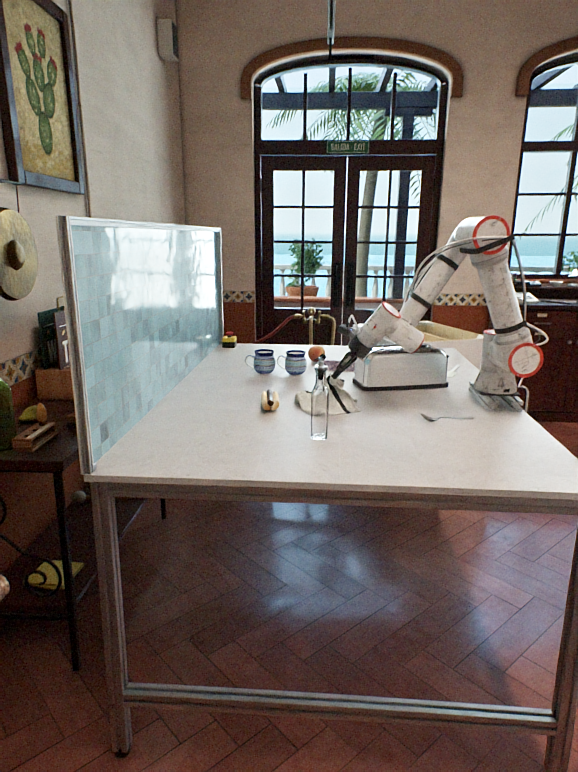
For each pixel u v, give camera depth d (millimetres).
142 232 1797
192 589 2406
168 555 2658
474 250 1731
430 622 2216
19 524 2293
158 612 2260
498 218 1698
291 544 2759
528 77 4394
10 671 1963
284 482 1374
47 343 2355
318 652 2051
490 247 1714
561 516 3069
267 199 4868
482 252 1721
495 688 1903
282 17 4426
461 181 4659
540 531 2910
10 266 1950
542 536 2862
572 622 1431
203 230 2565
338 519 3005
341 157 4746
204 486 1402
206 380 2322
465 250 1800
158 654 2038
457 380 2357
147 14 3773
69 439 1909
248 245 4890
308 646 2080
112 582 1493
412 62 4582
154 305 1936
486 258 1737
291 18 4424
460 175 4647
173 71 4415
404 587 2432
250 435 1686
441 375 2216
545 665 2008
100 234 1473
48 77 2418
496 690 1895
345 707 1547
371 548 2730
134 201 3568
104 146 3078
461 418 1851
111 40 3161
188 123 4663
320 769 1612
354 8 4382
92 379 1443
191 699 1574
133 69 3517
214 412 1903
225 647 2072
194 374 2421
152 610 2272
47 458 1747
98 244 1461
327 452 1559
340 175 4784
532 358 1824
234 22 4454
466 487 1350
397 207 4831
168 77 4280
